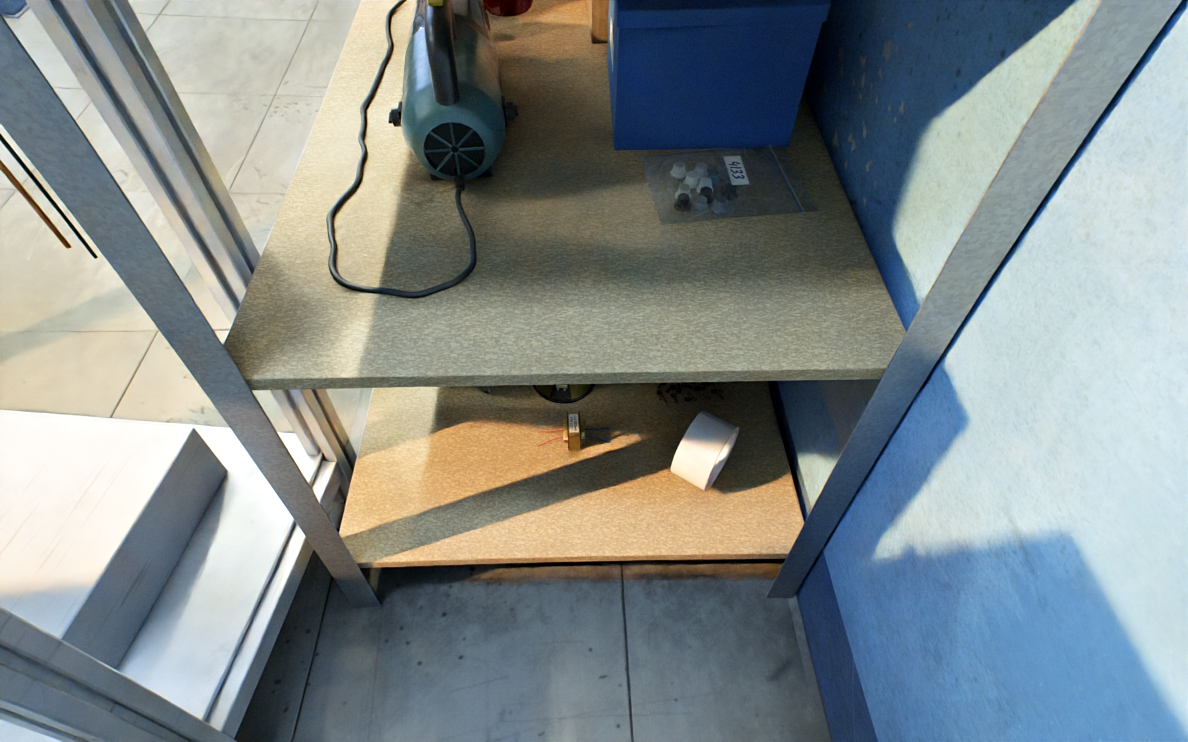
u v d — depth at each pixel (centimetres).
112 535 74.1
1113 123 40.2
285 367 57.7
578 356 58.5
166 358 122.6
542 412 98.9
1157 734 38.8
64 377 119.8
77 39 50.9
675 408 99.4
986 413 51.2
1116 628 40.7
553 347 59.2
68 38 50.5
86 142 40.0
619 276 64.9
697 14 66.9
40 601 70.0
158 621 78.5
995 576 51.0
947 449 56.4
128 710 59.7
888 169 65.9
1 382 119.2
